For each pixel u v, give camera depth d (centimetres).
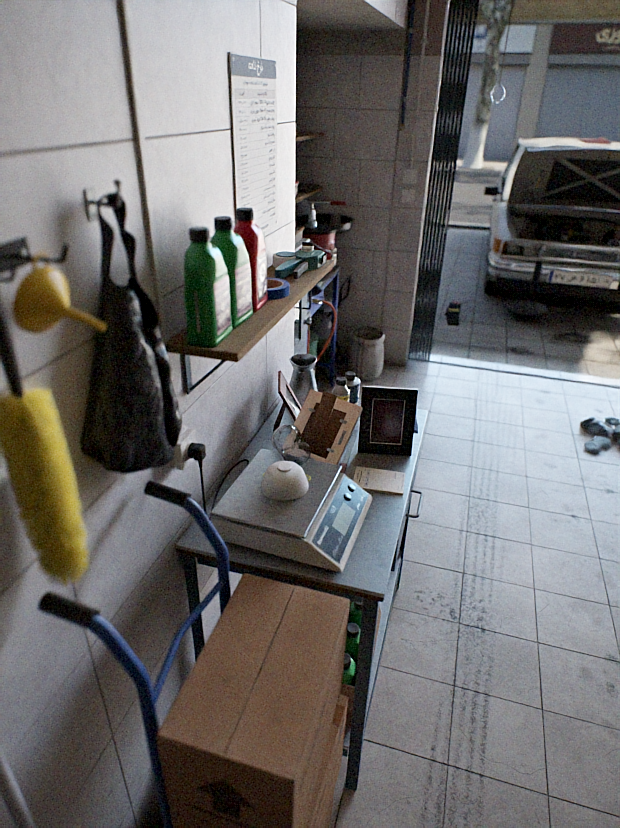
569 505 288.8
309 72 352.4
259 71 140.1
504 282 524.1
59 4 76.1
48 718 99.4
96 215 89.8
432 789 169.0
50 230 81.1
